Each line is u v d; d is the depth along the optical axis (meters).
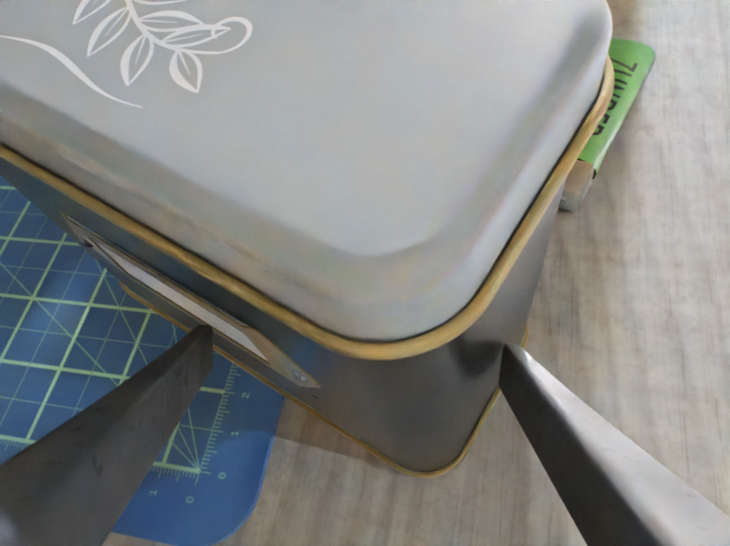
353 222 0.065
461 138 0.069
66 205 0.124
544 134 0.069
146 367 0.103
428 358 0.081
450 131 0.070
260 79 0.079
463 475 0.162
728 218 0.189
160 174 0.074
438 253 0.062
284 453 0.174
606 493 0.078
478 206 0.064
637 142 0.210
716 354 0.168
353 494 0.164
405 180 0.067
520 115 0.069
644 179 0.201
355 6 0.084
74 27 0.092
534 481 0.158
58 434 0.077
